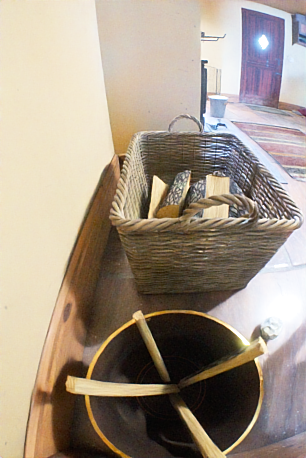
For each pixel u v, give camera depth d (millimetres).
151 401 327
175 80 699
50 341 323
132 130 870
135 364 385
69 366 360
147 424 268
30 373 248
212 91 3165
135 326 308
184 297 567
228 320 495
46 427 204
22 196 297
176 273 487
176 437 224
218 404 277
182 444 183
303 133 1857
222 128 1786
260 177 514
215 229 345
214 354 353
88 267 552
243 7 1873
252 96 3111
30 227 320
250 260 432
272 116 2481
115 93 749
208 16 2140
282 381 327
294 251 644
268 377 347
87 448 241
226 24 2197
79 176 544
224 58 2680
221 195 282
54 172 404
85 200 593
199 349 383
